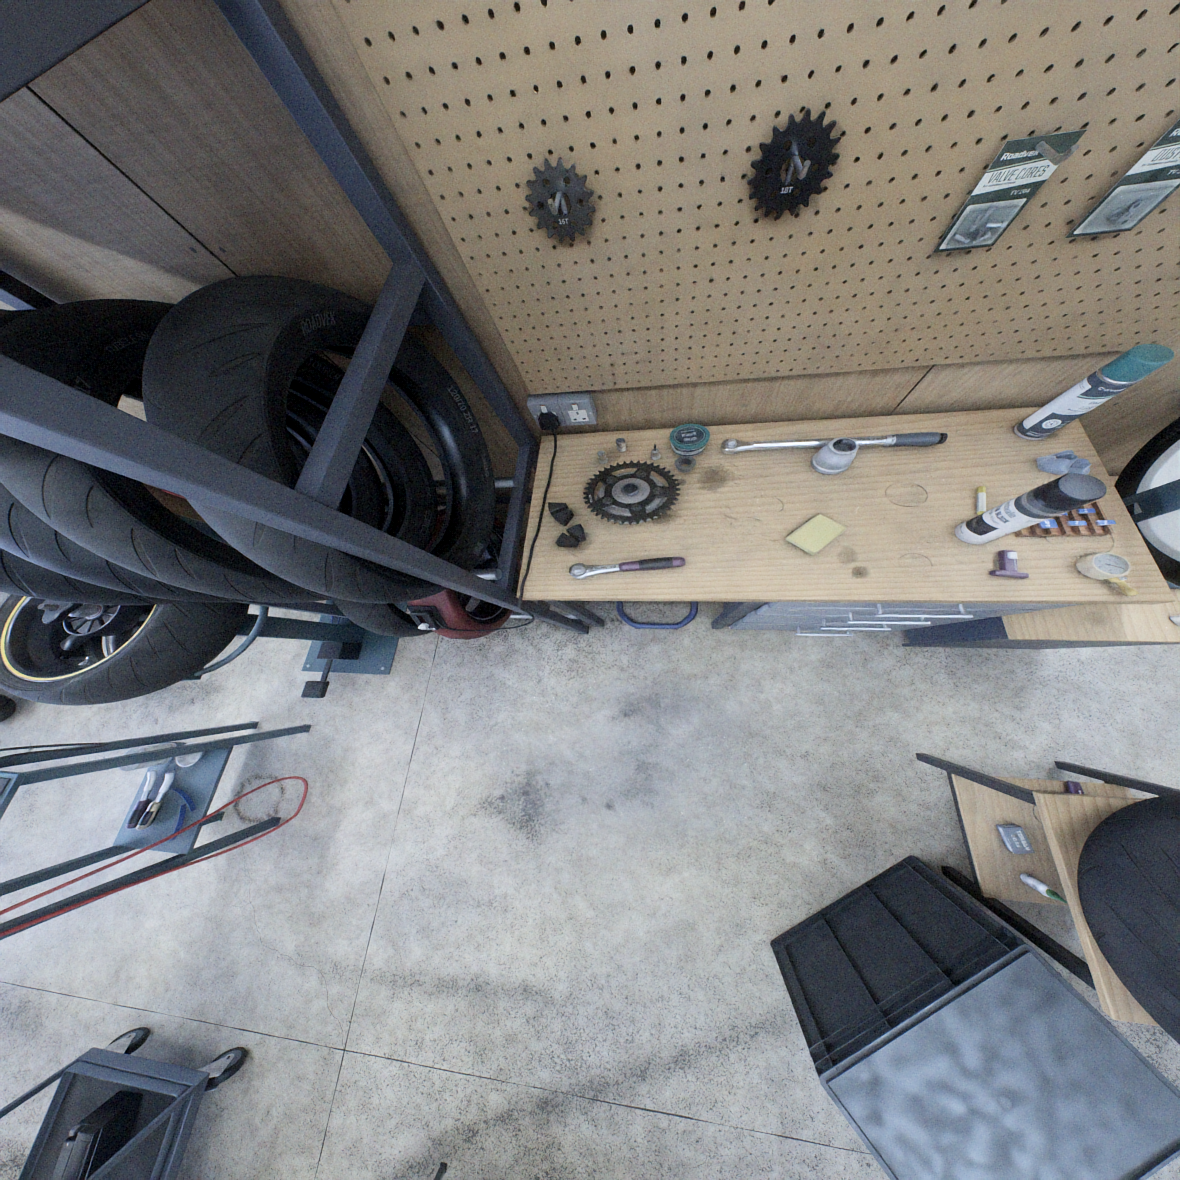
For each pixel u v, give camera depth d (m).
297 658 1.799
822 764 1.354
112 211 0.521
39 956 1.455
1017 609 0.831
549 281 0.585
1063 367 0.736
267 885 1.444
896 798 1.288
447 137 0.427
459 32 0.355
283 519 0.349
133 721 1.787
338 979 1.303
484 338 0.709
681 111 0.401
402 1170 1.108
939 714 1.365
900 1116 0.760
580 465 0.938
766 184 0.449
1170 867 0.653
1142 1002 0.646
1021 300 0.593
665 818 1.355
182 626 0.929
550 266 0.563
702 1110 1.075
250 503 0.318
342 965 1.316
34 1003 1.397
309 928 1.372
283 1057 1.243
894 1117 0.761
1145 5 0.330
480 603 1.514
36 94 0.414
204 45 0.376
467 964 1.271
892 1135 0.753
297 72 0.364
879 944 1.007
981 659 1.414
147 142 0.449
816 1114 1.044
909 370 0.755
